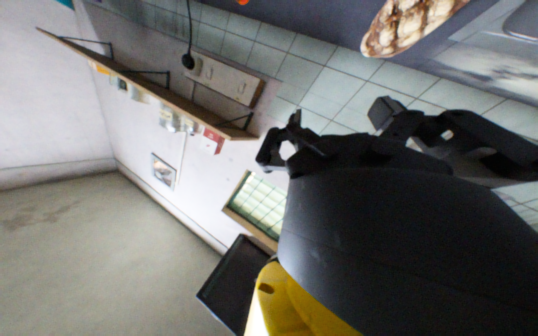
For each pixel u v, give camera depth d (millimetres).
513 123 253
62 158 1053
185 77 562
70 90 862
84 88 902
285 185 560
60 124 926
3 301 596
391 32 158
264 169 94
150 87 457
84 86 896
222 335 783
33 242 781
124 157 1244
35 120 834
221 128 370
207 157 711
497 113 257
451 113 65
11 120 770
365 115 344
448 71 250
